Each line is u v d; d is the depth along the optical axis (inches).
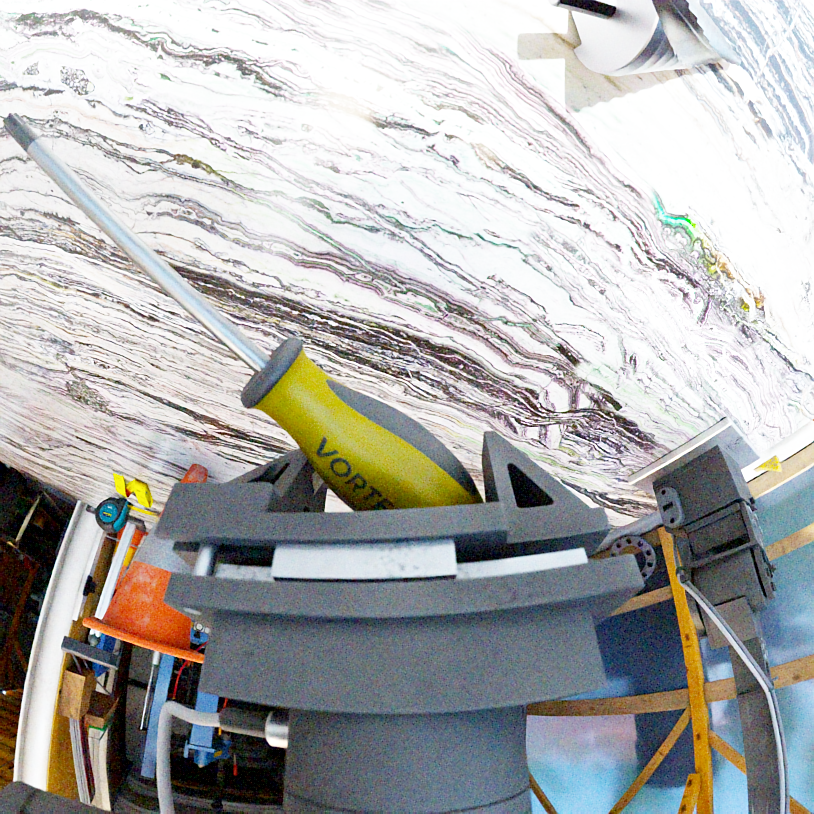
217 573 3.05
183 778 62.85
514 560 2.99
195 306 3.46
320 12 4.30
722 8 3.01
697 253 7.34
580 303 8.98
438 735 1.99
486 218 7.50
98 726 25.89
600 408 12.10
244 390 3.85
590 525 3.81
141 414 13.93
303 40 4.70
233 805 62.78
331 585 2.66
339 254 8.37
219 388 12.32
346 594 2.60
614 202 6.81
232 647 2.39
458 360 10.82
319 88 5.46
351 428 4.07
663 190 6.36
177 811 50.77
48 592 25.61
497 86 5.32
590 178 6.49
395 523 3.04
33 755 15.24
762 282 7.49
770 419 12.01
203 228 7.74
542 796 83.17
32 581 155.87
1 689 103.21
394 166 6.72
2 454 20.58
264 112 5.77
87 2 3.07
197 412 13.51
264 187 7.05
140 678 72.32
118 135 5.64
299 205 7.41
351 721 2.09
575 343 10.02
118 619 10.26
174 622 11.60
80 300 9.23
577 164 6.31
